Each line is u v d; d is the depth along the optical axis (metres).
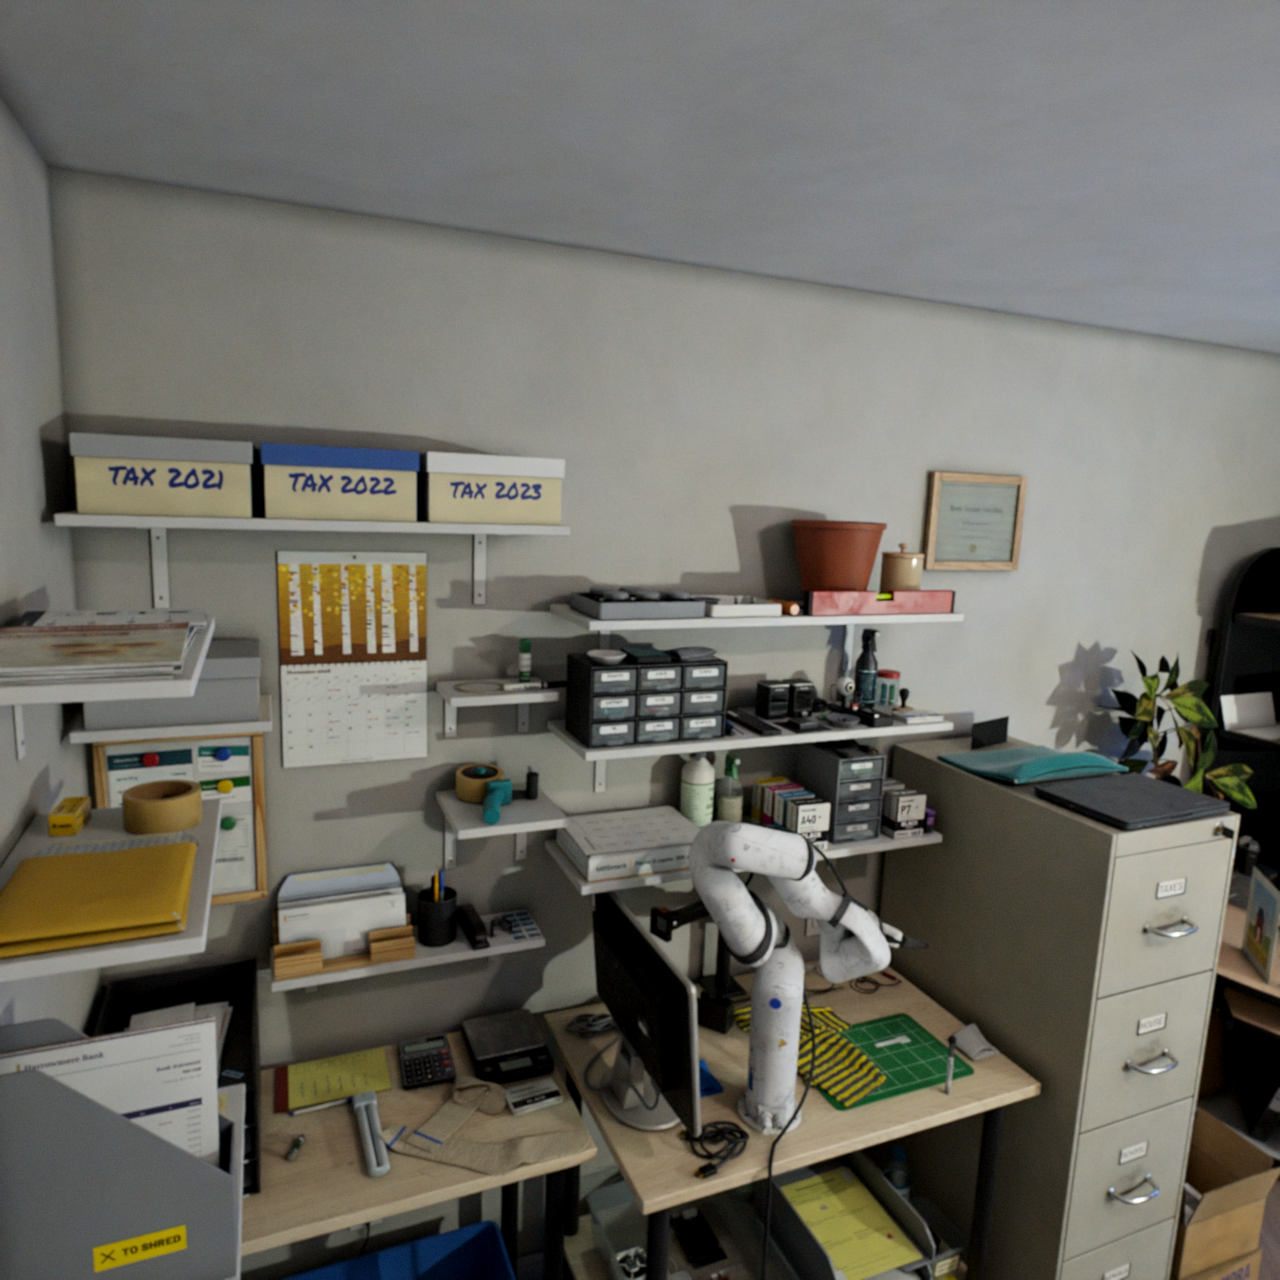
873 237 1.685
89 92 1.180
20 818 1.196
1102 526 2.552
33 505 1.314
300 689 1.762
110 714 1.457
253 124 1.265
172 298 1.575
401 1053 1.891
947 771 2.175
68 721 1.500
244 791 1.749
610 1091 1.799
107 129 1.304
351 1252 2.008
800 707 2.085
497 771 1.888
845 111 1.147
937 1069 1.925
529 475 1.631
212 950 1.783
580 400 1.893
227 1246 1.036
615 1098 1.778
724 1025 2.022
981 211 1.513
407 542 1.802
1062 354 2.390
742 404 2.044
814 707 2.166
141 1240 0.996
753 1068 1.733
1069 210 1.491
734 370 2.022
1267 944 2.338
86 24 1.001
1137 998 1.864
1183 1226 2.065
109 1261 0.986
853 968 1.742
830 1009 2.119
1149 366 2.521
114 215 1.522
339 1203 1.508
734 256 1.855
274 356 1.653
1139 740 2.498
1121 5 0.884
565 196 1.520
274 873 1.806
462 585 1.859
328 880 1.838
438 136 1.282
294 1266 1.960
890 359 2.180
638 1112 1.739
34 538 1.314
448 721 1.890
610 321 1.891
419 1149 1.633
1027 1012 1.964
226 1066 1.543
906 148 1.259
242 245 1.603
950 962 2.184
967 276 1.942
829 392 2.128
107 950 0.916
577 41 0.996
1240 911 2.742
